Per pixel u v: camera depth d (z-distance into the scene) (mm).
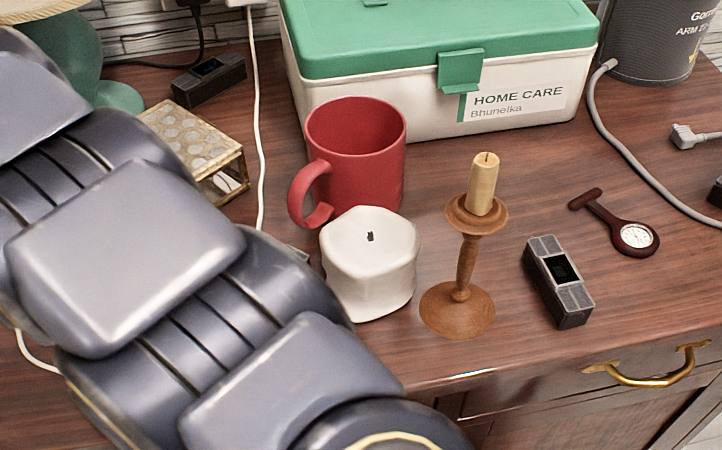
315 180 615
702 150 712
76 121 201
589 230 639
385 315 577
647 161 700
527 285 598
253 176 683
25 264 170
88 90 678
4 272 171
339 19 643
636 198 666
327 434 172
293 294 184
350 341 187
